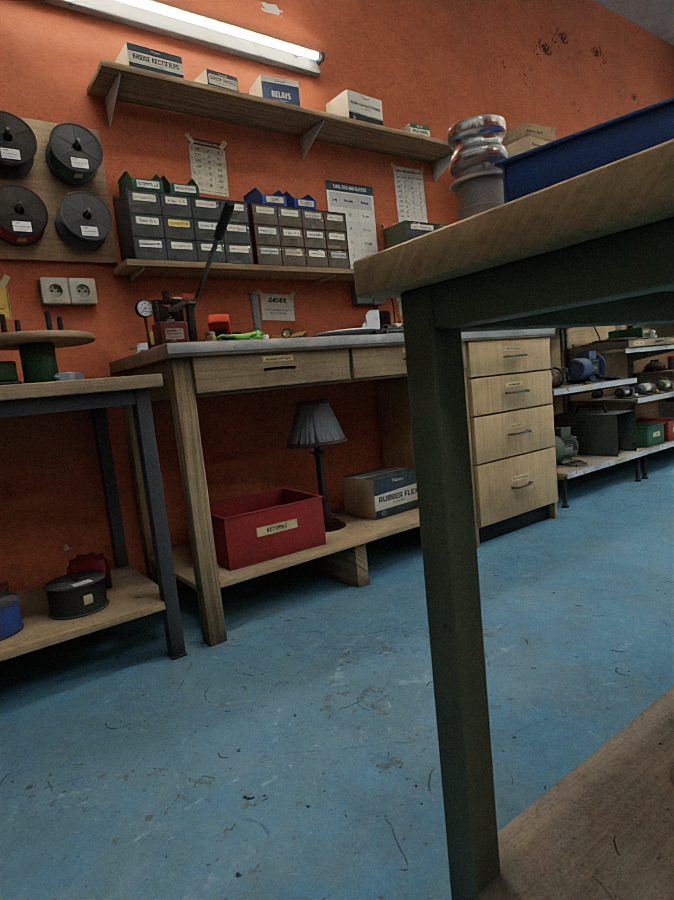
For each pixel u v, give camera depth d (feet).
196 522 5.333
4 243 5.867
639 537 7.441
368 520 7.376
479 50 10.044
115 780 3.662
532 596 5.898
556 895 1.893
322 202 8.239
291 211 7.312
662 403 13.000
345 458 8.664
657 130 1.194
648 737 2.624
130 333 6.730
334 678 4.656
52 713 4.556
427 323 1.709
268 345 5.583
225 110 6.998
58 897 2.822
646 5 12.380
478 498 7.600
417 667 4.697
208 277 7.189
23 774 3.819
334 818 3.154
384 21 8.775
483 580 6.483
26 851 3.141
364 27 8.557
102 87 6.224
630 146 1.232
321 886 2.734
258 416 7.767
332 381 6.201
